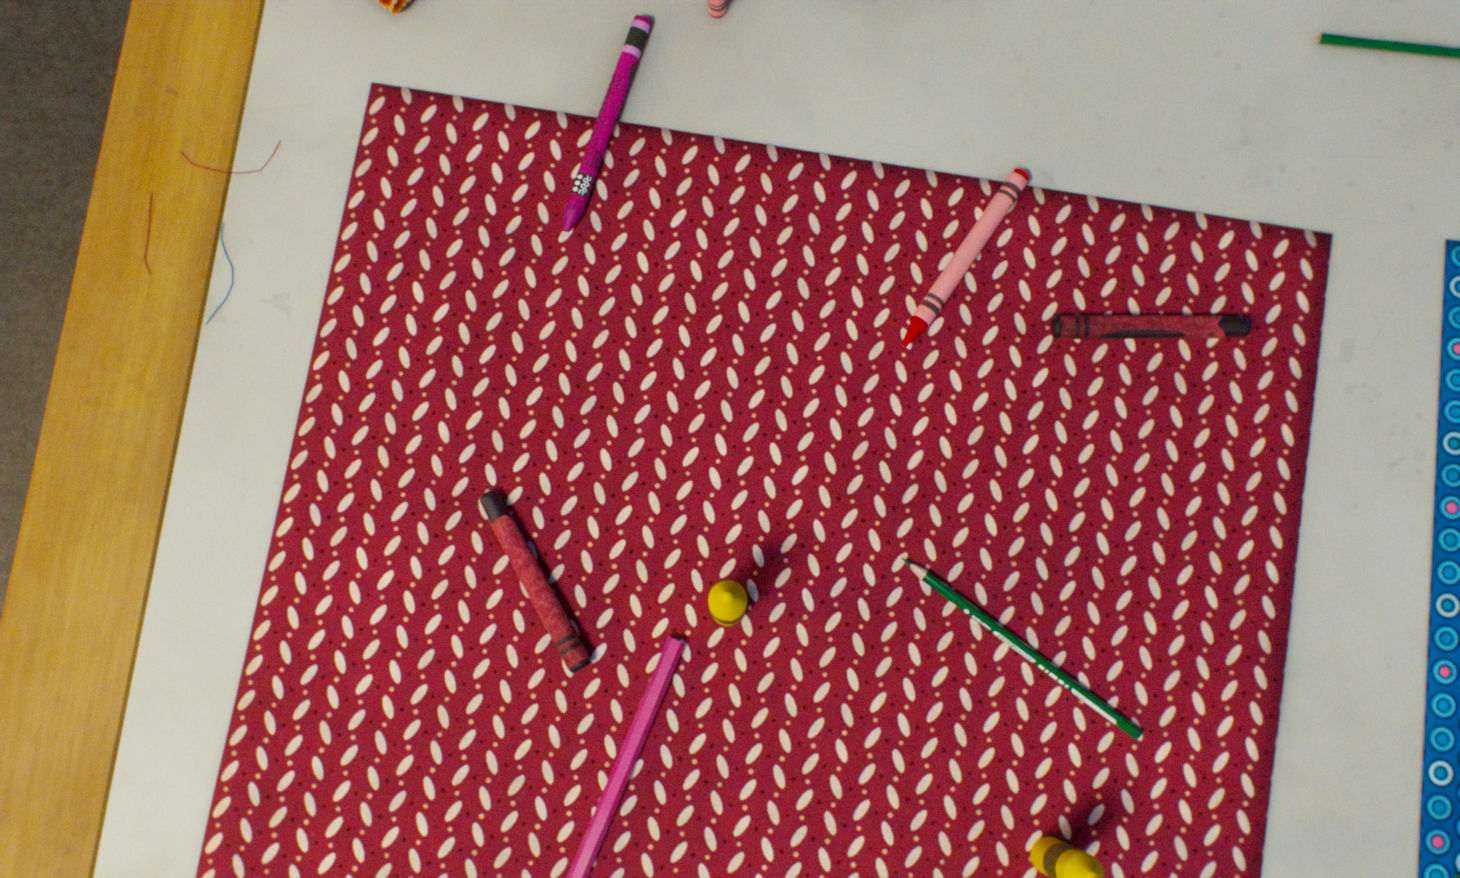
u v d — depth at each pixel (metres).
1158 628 0.661
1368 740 0.652
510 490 0.675
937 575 0.667
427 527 0.674
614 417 0.681
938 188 0.695
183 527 0.678
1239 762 0.651
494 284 0.693
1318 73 0.701
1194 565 0.665
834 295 0.688
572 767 0.657
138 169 0.706
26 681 0.669
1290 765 0.651
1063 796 0.650
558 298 0.691
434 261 0.695
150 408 0.688
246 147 0.707
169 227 0.701
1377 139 0.696
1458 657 0.656
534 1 0.716
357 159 0.704
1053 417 0.677
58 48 1.679
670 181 0.699
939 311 0.686
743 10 0.713
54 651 0.671
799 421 0.679
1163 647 0.659
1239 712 0.654
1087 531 0.668
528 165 0.702
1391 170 0.693
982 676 0.659
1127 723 0.650
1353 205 0.691
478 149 0.703
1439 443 0.671
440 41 0.713
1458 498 0.667
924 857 0.647
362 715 0.662
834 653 0.662
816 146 0.701
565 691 0.662
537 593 0.658
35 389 1.616
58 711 0.666
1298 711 0.655
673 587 0.668
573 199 0.689
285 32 0.716
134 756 0.662
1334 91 0.700
